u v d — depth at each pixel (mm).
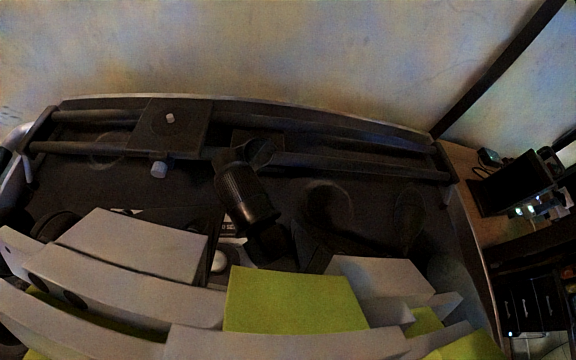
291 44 281
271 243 106
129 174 245
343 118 362
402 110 409
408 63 302
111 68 264
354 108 408
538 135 450
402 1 207
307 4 224
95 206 209
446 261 221
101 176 232
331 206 292
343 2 219
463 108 336
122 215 51
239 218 111
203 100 250
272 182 292
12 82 199
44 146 170
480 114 398
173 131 212
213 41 264
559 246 785
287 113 348
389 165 280
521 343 857
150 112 221
